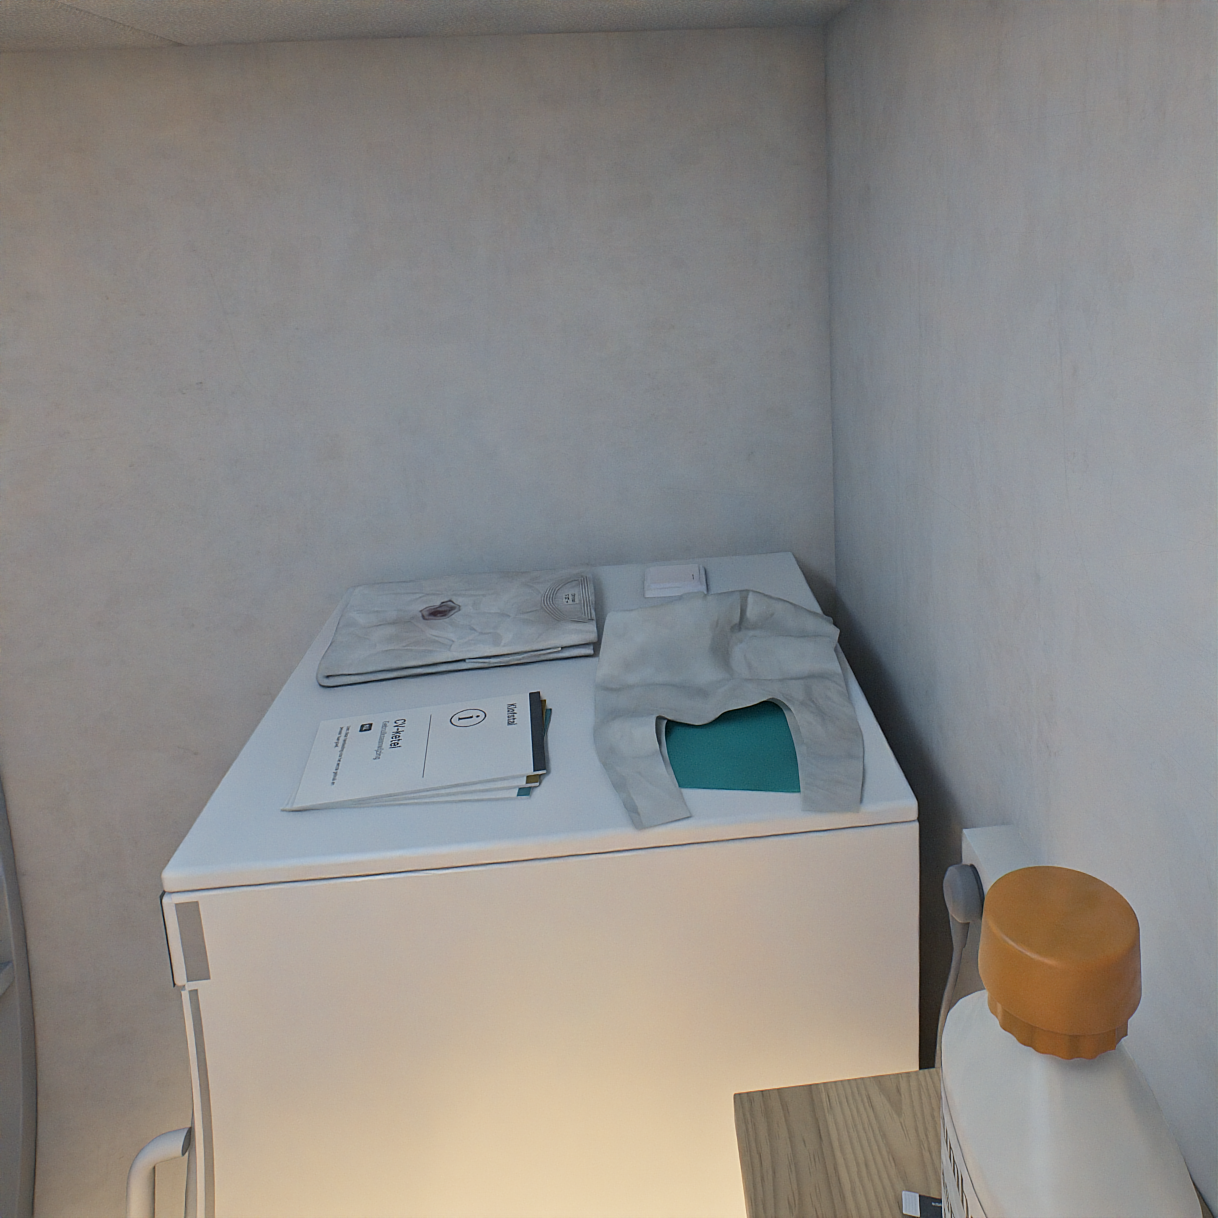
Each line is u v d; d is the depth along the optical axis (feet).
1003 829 2.695
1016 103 2.398
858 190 3.969
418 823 2.762
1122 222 1.935
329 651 3.647
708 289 4.579
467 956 2.718
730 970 2.806
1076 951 1.196
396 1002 2.724
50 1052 4.964
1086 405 2.132
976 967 3.102
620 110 4.395
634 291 4.548
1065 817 2.372
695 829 2.713
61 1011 4.932
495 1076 2.798
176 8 3.381
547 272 4.494
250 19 3.659
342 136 4.304
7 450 4.410
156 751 4.734
